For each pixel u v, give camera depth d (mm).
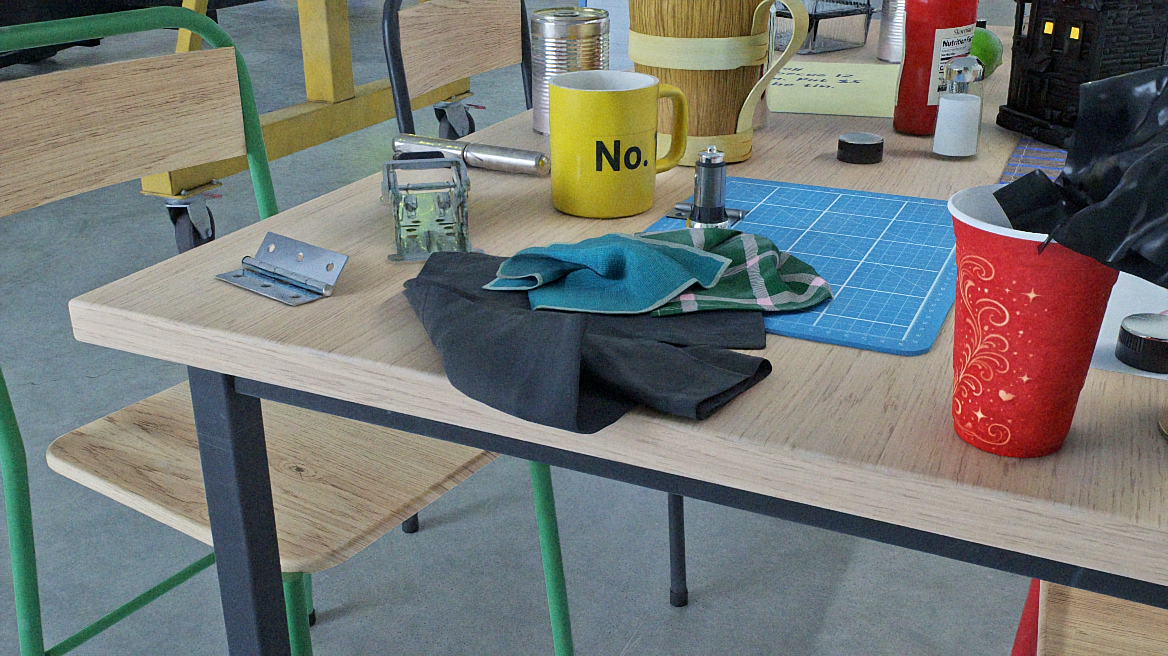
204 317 685
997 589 1680
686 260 728
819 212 863
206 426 764
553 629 1311
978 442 531
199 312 692
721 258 719
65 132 1151
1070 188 528
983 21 1657
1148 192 455
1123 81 513
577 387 546
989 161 1008
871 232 819
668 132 991
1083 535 488
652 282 684
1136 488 501
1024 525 498
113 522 1855
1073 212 490
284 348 648
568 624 1309
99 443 1141
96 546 1792
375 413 704
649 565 1737
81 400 2260
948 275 737
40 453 2065
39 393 2289
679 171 983
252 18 7115
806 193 910
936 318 671
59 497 1926
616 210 857
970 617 1620
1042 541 497
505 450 671
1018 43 1096
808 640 1574
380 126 4423
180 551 1778
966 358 522
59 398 2268
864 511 528
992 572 1719
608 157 839
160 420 1186
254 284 730
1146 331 608
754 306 677
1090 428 552
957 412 539
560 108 840
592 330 657
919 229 824
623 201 855
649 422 562
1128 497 494
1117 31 1007
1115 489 500
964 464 520
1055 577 554
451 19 1693
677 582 1632
